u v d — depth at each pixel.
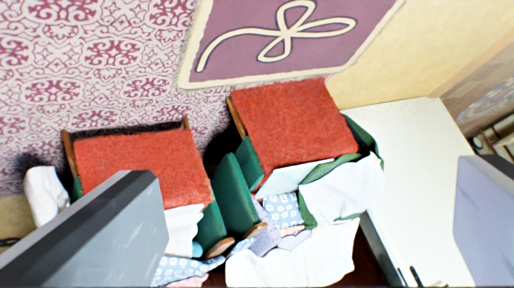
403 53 2.118
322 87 1.968
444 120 2.869
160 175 1.597
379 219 2.172
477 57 2.558
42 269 0.055
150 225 0.089
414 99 2.766
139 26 1.250
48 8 1.073
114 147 1.581
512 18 2.239
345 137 1.876
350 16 1.616
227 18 1.358
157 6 1.206
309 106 1.894
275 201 1.891
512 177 0.071
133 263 0.080
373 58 2.041
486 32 2.276
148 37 1.307
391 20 1.747
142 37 1.297
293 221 1.957
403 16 1.791
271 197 1.888
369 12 1.641
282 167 1.696
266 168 1.658
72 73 1.323
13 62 1.190
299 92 1.917
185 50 1.422
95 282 0.066
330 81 2.090
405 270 2.075
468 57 2.507
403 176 2.385
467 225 0.083
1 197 1.869
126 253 0.077
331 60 1.872
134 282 0.080
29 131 1.510
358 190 1.882
